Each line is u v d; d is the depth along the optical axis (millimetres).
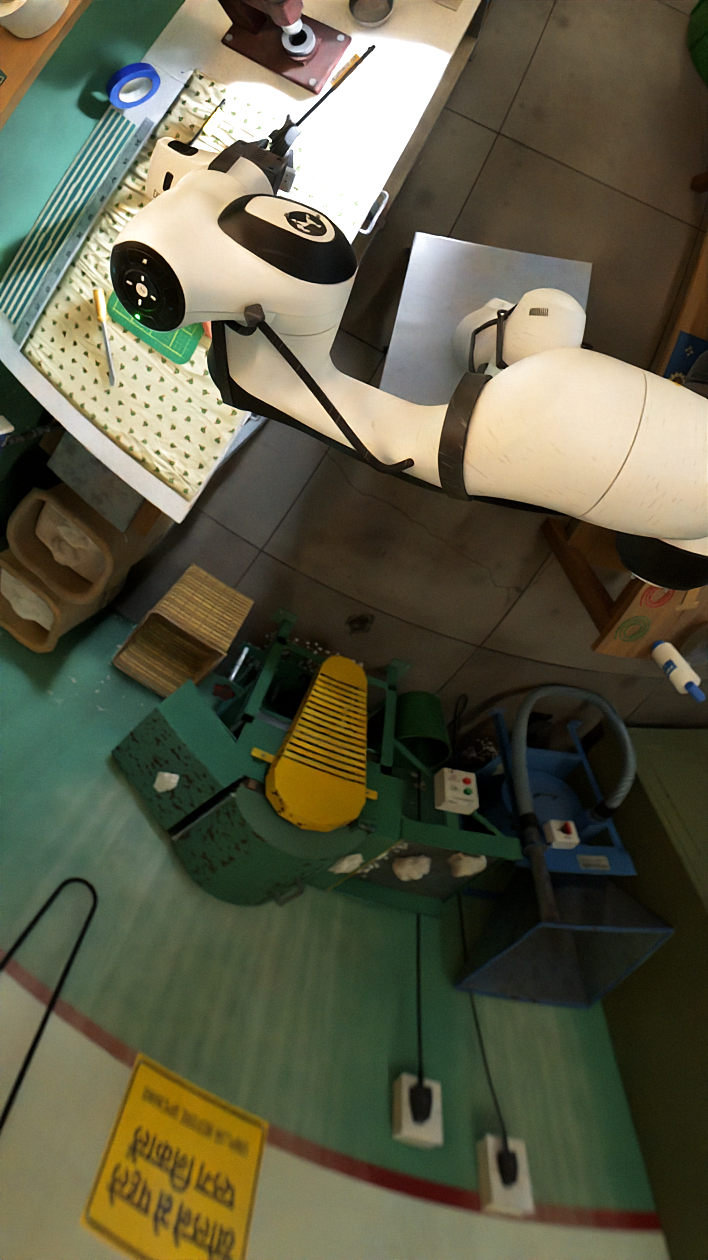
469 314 887
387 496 1278
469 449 247
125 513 887
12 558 782
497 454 231
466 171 1766
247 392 318
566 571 880
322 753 421
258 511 1264
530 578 1080
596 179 1709
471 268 929
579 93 1860
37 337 821
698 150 1711
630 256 1571
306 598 1095
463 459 246
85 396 769
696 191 1636
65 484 978
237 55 1082
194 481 696
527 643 936
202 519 1245
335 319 331
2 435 730
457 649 954
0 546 983
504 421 240
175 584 1012
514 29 2003
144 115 1034
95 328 832
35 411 1119
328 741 471
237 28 1087
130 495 913
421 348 867
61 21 655
